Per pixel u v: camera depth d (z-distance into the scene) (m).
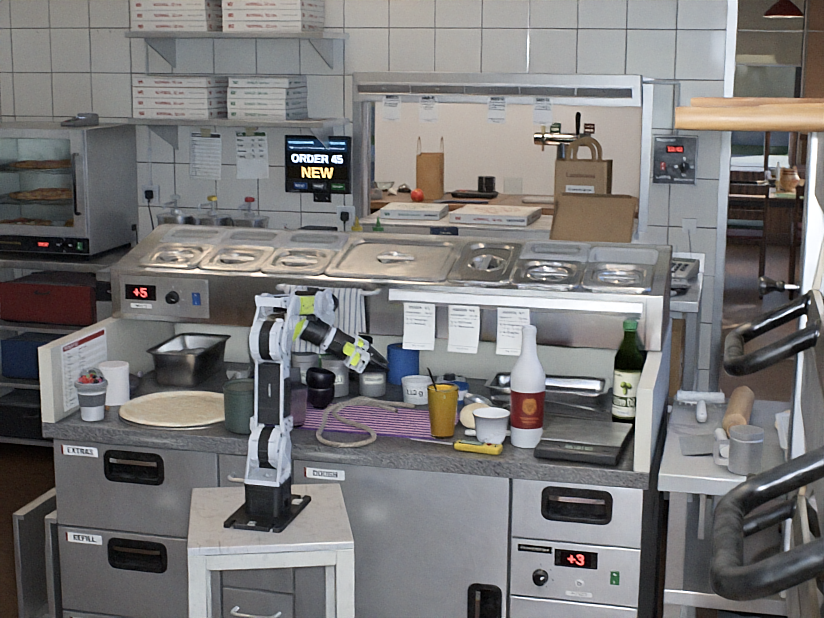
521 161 8.227
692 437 3.110
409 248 3.510
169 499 3.191
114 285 3.501
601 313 3.179
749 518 2.183
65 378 3.244
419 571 3.065
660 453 3.609
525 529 2.980
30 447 5.918
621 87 5.163
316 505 2.835
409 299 3.289
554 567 2.981
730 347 2.001
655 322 3.164
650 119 5.311
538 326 3.237
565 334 3.224
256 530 2.681
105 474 3.218
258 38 5.549
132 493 3.213
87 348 3.348
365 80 5.433
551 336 3.234
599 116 8.048
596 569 2.954
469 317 3.261
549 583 2.991
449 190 8.384
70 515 3.269
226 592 3.202
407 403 3.365
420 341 3.299
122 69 5.834
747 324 2.117
